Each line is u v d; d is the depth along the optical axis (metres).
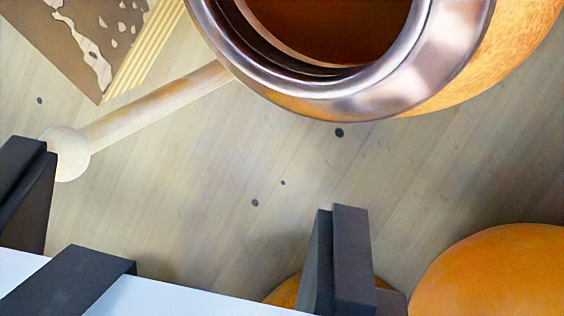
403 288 0.371
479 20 0.247
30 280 0.102
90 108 0.408
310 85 0.262
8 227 0.156
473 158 0.344
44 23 0.375
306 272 0.181
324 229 0.176
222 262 0.403
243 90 0.375
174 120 0.392
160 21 0.365
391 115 0.265
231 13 0.274
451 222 0.354
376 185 0.363
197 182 0.396
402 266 0.368
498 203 0.344
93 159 0.415
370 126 0.357
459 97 0.274
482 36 0.252
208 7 0.269
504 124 0.335
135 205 0.413
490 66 0.265
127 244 0.421
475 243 0.309
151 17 0.356
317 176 0.372
